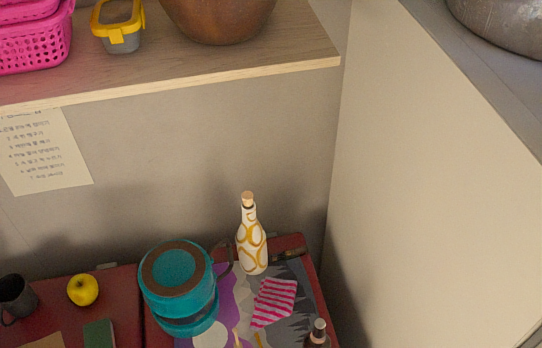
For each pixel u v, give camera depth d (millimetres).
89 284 1081
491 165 509
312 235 1494
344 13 922
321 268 1547
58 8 605
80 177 1074
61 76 636
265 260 1153
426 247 713
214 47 683
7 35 578
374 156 875
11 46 597
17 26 564
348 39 905
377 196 896
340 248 1249
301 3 781
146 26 731
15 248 1206
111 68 647
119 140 1024
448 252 644
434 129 627
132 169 1098
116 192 1142
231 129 1080
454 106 566
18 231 1160
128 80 626
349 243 1152
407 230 777
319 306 1112
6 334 1051
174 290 907
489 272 547
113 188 1129
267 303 1088
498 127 485
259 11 636
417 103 663
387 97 767
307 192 1322
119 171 1092
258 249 1090
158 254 967
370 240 983
